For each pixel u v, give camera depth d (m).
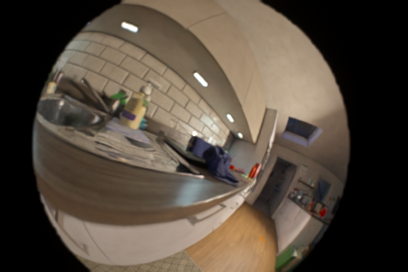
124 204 0.059
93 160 0.074
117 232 0.072
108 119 0.323
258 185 2.432
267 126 1.076
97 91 0.293
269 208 2.472
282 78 0.604
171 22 0.138
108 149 0.126
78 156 0.055
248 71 0.491
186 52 0.326
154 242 0.144
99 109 0.341
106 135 0.129
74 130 0.078
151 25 0.145
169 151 0.392
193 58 0.358
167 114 0.650
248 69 0.484
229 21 0.196
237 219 1.357
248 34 0.355
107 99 0.354
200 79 0.512
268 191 3.650
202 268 0.330
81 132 0.095
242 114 0.684
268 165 2.394
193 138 0.353
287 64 0.363
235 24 0.226
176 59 0.402
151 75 0.467
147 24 0.133
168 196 0.108
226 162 0.424
